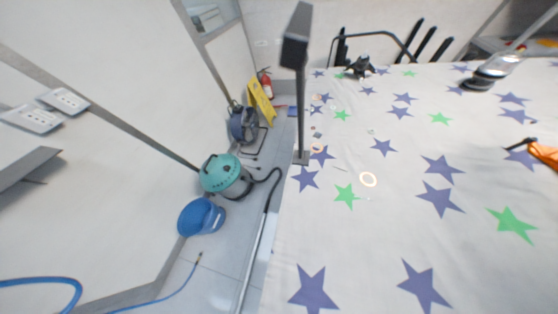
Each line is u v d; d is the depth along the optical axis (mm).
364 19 1295
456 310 219
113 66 612
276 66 1861
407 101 525
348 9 1263
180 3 848
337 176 382
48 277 471
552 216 271
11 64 406
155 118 796
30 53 435
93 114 573
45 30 455
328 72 747
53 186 501
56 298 535
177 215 1005
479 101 475
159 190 863
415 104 509
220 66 1260
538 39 1058
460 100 490
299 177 396
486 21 1132
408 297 234
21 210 450
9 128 418
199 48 1014
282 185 1266
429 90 545
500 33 1184
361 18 1294
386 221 304
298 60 118
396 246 276
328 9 1291
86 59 540
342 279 258
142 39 699
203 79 1093
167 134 871
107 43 588
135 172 733
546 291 218
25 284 471
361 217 315
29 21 429
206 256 1012
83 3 519
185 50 923
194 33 962
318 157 428
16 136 429
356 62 602
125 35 638
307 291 255
